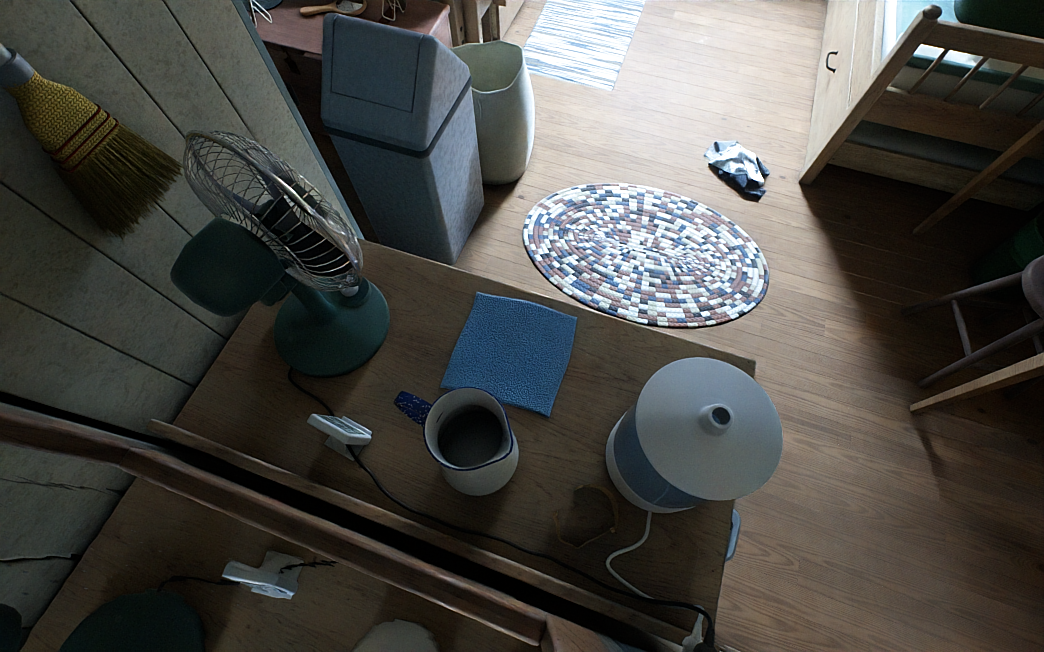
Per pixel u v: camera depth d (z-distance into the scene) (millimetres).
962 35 1471
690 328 1817
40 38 493
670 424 532
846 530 1513
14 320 549
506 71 1947
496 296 880
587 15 2617
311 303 757
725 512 725
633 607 672
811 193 2089
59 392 622
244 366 831
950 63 1596
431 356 836
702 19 2605
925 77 1607
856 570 1466
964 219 2024
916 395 1699
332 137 1452
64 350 612
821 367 1747
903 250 1960
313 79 1868
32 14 482
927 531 1511
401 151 1385
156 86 619
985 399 1691
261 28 1808
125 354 696
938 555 1481
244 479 819
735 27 2574
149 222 667
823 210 2049
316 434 779
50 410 693
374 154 1453
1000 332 1801
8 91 469
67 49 518
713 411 527
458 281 900
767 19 2601
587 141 2229
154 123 631
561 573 691
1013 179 1870
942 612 1417
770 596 1438
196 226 741
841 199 2074
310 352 814
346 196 2100
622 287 1888
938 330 1806
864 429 1649
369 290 856
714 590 681
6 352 551
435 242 1797
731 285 1888
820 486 1571
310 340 817
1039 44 1427
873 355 1765
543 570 693
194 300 569
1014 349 1771
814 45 2507
